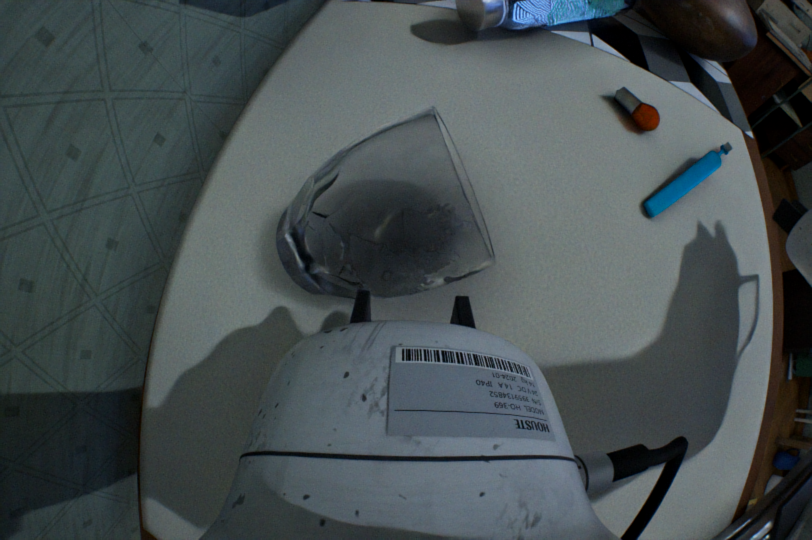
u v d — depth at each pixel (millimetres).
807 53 525
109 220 132
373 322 63
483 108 194
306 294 162
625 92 183
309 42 220
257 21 203
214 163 188
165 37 123
